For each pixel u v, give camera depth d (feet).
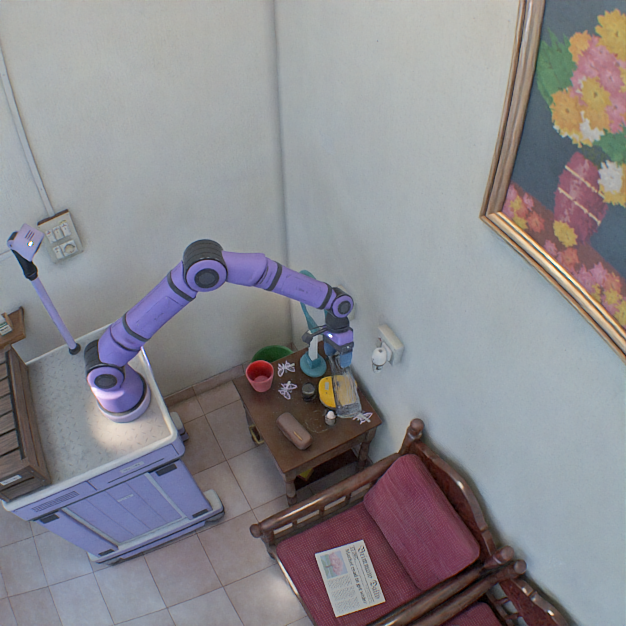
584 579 2.971
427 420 4.917
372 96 3.495
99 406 4.582
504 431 3.627
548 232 2.403
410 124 3.238
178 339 7.214
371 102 3.548
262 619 5.827
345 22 3.287
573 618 3.199
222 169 5.479
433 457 4.699
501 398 3.526
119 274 5.780
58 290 5.407
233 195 5.846
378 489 5.260
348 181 4.491
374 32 3.045
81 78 3.756
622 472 2.393
